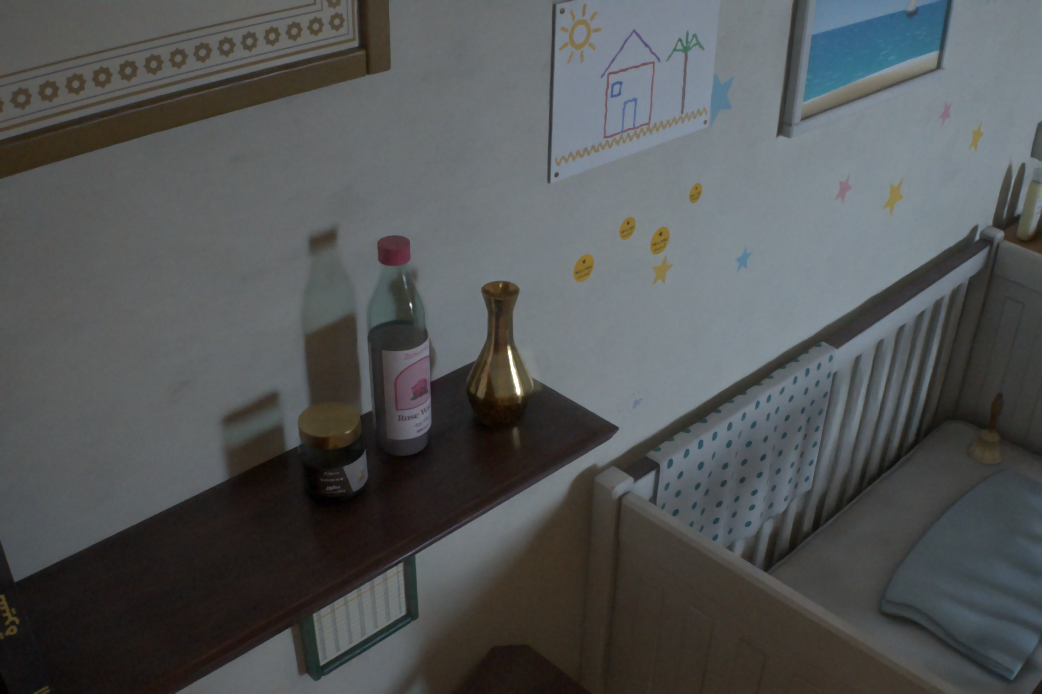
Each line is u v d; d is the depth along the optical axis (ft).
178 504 3.446
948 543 6.869
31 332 2.843
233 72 2.936
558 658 5.687
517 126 3.885
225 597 3.100
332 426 3.384
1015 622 6.209
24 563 3.102
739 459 5.874
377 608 4.347
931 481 7.507
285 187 3.272
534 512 4.958
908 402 7.556
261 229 3.270
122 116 2.716
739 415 5.607
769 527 6.607
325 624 4.155
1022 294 7.527
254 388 3.497
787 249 5.690
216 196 3.107
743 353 5.792
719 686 5.024
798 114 5.096
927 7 5.714
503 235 4.064
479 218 3.936
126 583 3.127
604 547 5.193
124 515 3.311
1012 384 7.839
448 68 3.544
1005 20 6.665
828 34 5.076
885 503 7.299
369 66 3.226
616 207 4.489
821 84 5.208
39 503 3.066
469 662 5.079
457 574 4.721
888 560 6.804
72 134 2.635
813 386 6.133
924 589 6.374
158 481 3.359
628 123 4.304
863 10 5.227
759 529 6.551
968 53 6.426
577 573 5.462
